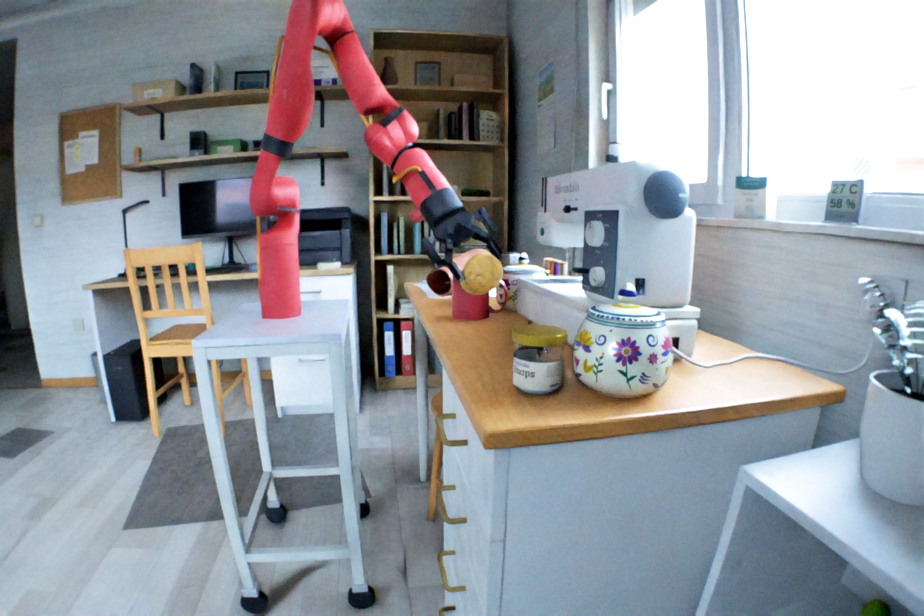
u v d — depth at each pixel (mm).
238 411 2359
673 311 653
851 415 688
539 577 558
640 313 527
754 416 532
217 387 2018
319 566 1260
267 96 2314
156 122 2348
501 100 2466
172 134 2388
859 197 652
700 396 548
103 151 2307
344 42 836
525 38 2257
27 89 2087
